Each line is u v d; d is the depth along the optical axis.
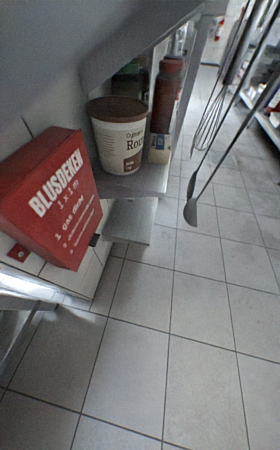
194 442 0.468
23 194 0.146
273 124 1.564
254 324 0.666
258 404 0.523
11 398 0.501
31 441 0.454
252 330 0.652
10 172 0.151
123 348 0.593
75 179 0.233
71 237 0.260
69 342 0.595
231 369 0.573
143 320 0.652
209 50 4.730
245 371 0.572
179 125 0.675
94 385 0.529
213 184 1.243
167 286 0.742
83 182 0.261
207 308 0.693
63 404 0.500
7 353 0.423
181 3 0.184
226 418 0.501
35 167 0.160
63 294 0.696
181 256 0.842
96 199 0.338
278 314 0.694
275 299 0.733
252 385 0.551
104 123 0.263
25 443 0.451
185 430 0.481
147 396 0.521
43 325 0.623
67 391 0.517
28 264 0.241
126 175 0.364
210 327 0.650
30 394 0.509
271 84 0.173
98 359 0.570
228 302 0.713
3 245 0.191
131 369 0.559
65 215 0.227
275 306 0.714
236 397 0.531
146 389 0.530
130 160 0.332
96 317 0.649
